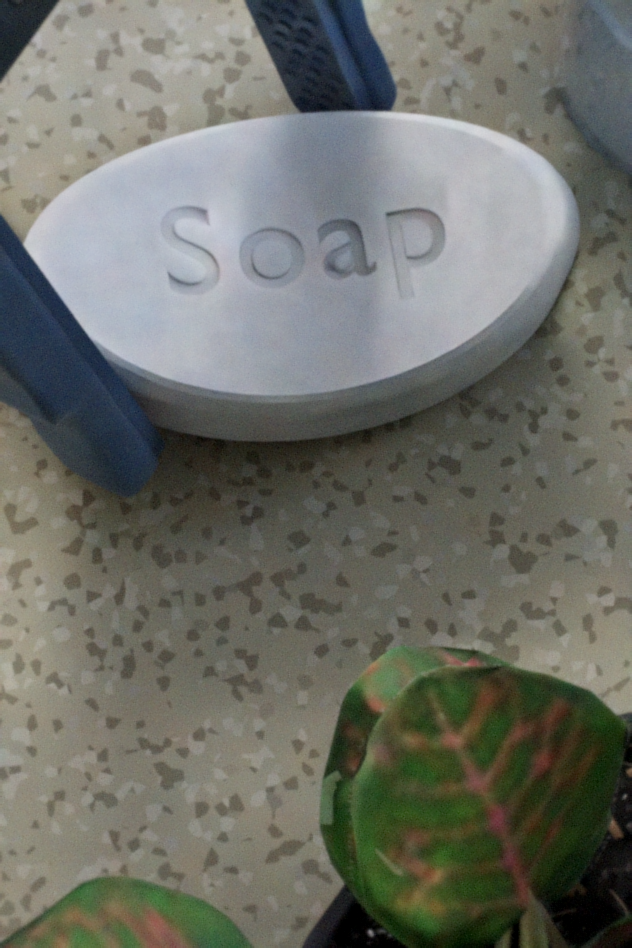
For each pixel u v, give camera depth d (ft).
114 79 1.333
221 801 1.232
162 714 1.243
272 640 1.254
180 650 1.251
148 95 1.331
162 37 1.340
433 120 1.234
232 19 1.344
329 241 1.223
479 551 1.269
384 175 1.229
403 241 1.221
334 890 1.221
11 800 1.229
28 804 1.229
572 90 1.338
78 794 1.231
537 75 1.340
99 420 1.156
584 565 1.268
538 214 1.206
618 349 1.299
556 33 1.347
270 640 1.254
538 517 1.274
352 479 1.277
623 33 1.348
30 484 1.272
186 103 1.330
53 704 1.243
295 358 1.206
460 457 1.282
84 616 1.255
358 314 1.213
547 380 1.294
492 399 1.290
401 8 1.348
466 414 1.288
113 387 1.156
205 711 1.244
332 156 1.234
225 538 1.267
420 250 1.217
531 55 1.343
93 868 1.221
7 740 1.237
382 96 1.268
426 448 1.282
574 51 1.344
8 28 0.903
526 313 1.206
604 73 1.341
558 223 1.203
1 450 1.277
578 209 1.319
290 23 1.205
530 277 1.201
